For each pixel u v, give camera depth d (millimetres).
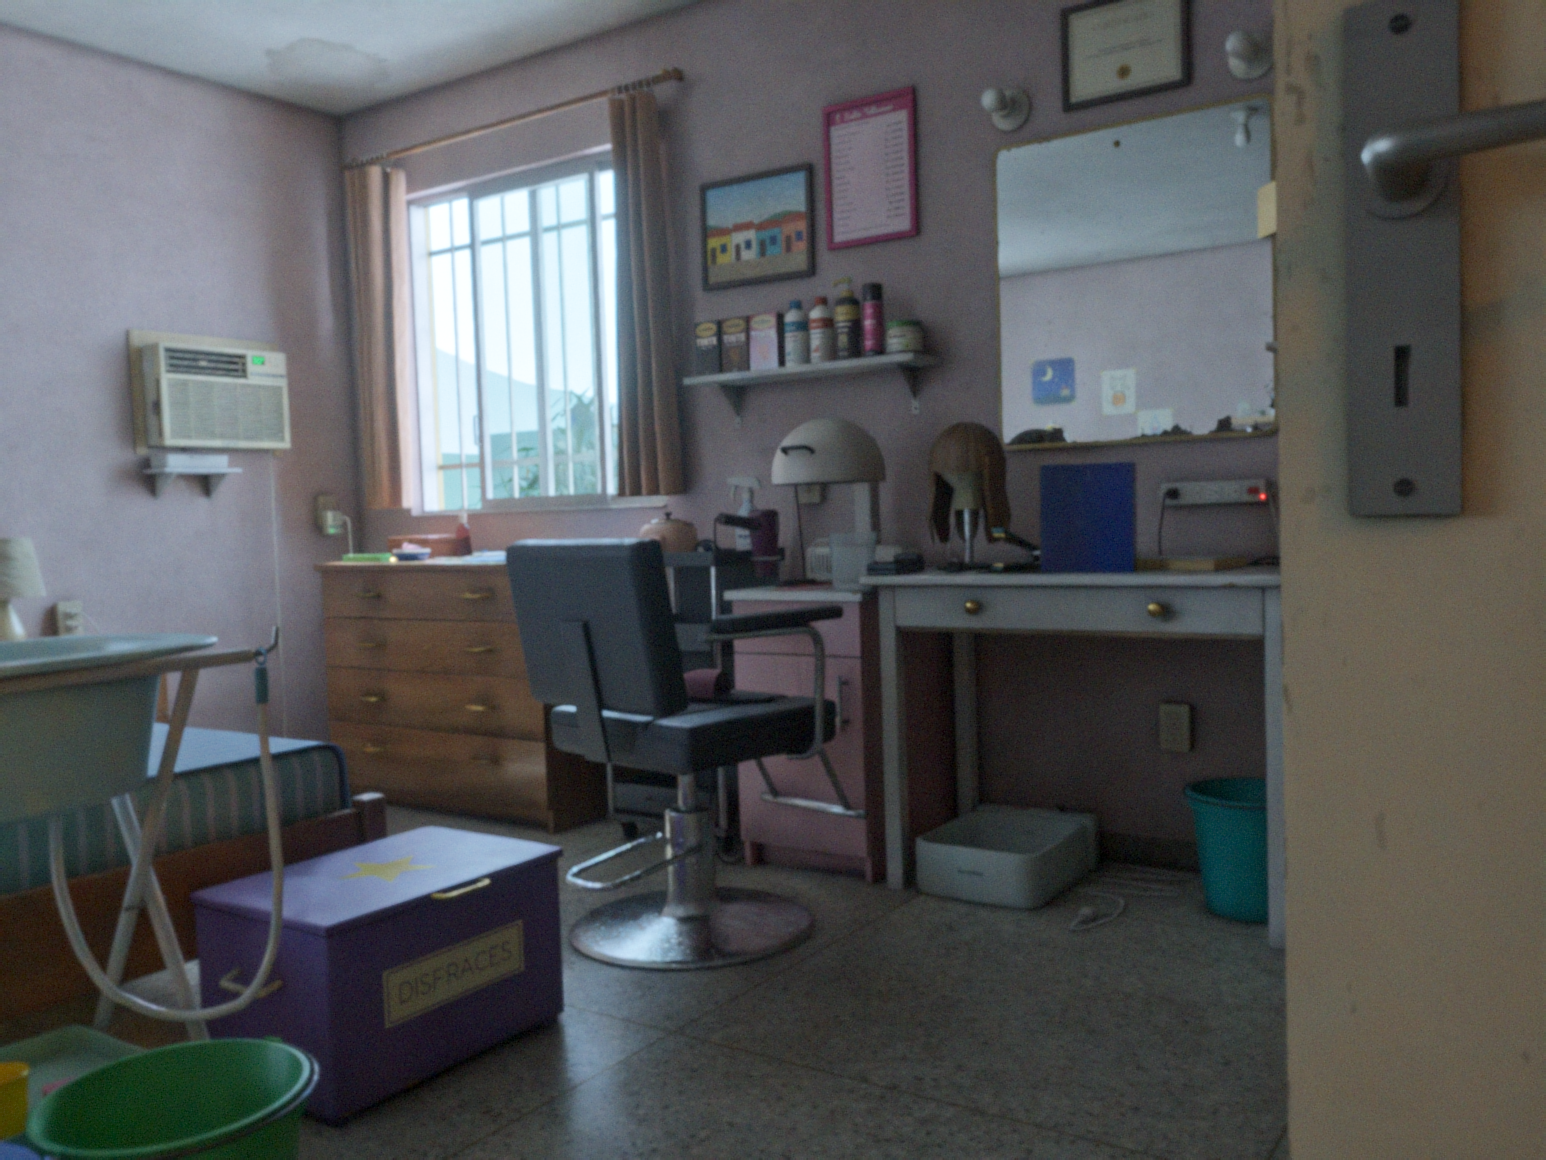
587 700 2636
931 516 3178
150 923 2143
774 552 3470
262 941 2026
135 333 4148
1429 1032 492
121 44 4022
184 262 4296
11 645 1814
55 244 3950
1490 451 469
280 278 4595
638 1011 2387
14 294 3851
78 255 4007
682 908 2805
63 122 3969
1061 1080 2041
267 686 1776
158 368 4121
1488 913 479
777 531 3467
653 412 3899
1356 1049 506
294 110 4642
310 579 4699
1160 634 2717
